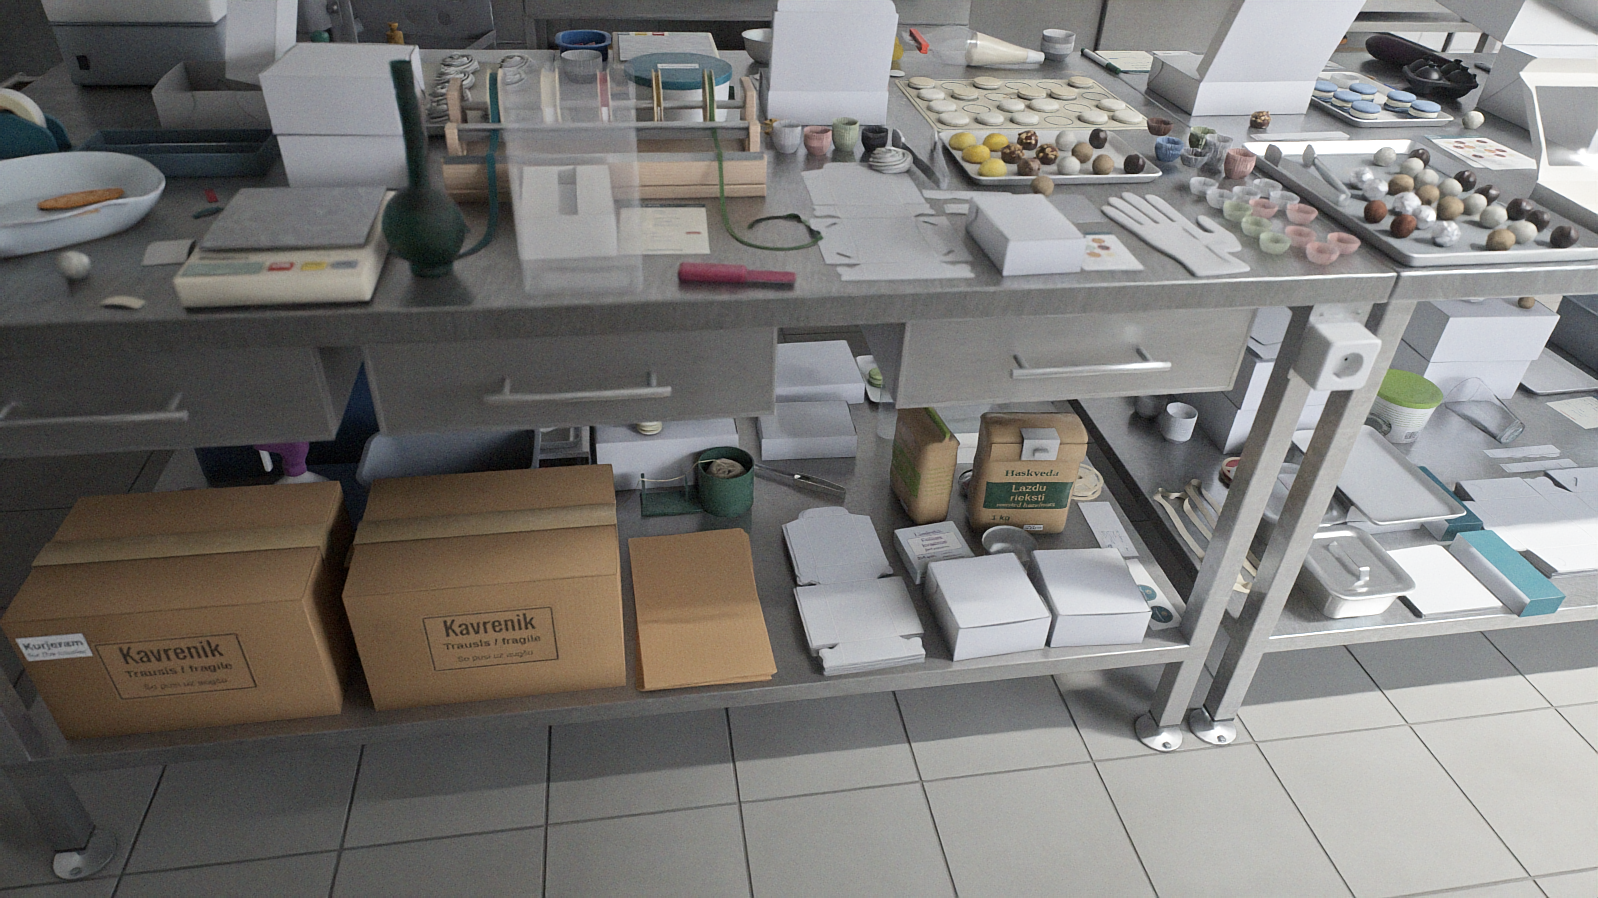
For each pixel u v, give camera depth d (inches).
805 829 62.86
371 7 100.66
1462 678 75.72
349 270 40.65
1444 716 72.63
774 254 46.93
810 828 62.94
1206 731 70.16
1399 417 82.34
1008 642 62.02
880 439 80.91
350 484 71.45
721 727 68.90
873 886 59.99
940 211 52.02
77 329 39.31
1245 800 66.08
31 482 86.51
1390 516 71.10
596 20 138.57
